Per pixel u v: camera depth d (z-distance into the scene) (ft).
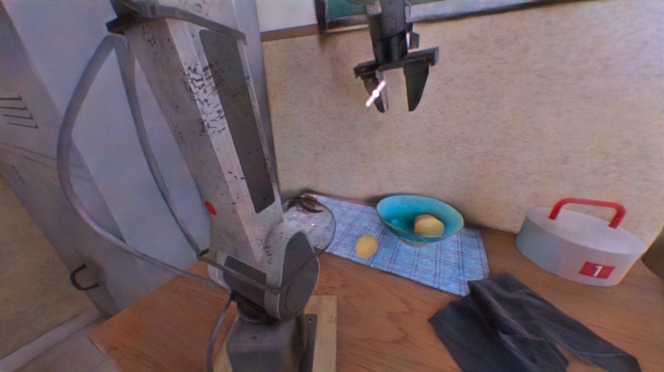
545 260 1.045
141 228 1.430
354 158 2.063
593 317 1.035
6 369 2.818
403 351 0.890
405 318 1.024
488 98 1.454
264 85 2.149
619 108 1.219
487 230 1.719
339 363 0.848
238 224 0.502
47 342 3.102
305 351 0.823
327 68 1.849
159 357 0.864
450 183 1.768
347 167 2.134
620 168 1.307
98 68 0.390
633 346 0.914
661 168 1.235
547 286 1.205
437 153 1.724
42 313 3.022
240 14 1.784
